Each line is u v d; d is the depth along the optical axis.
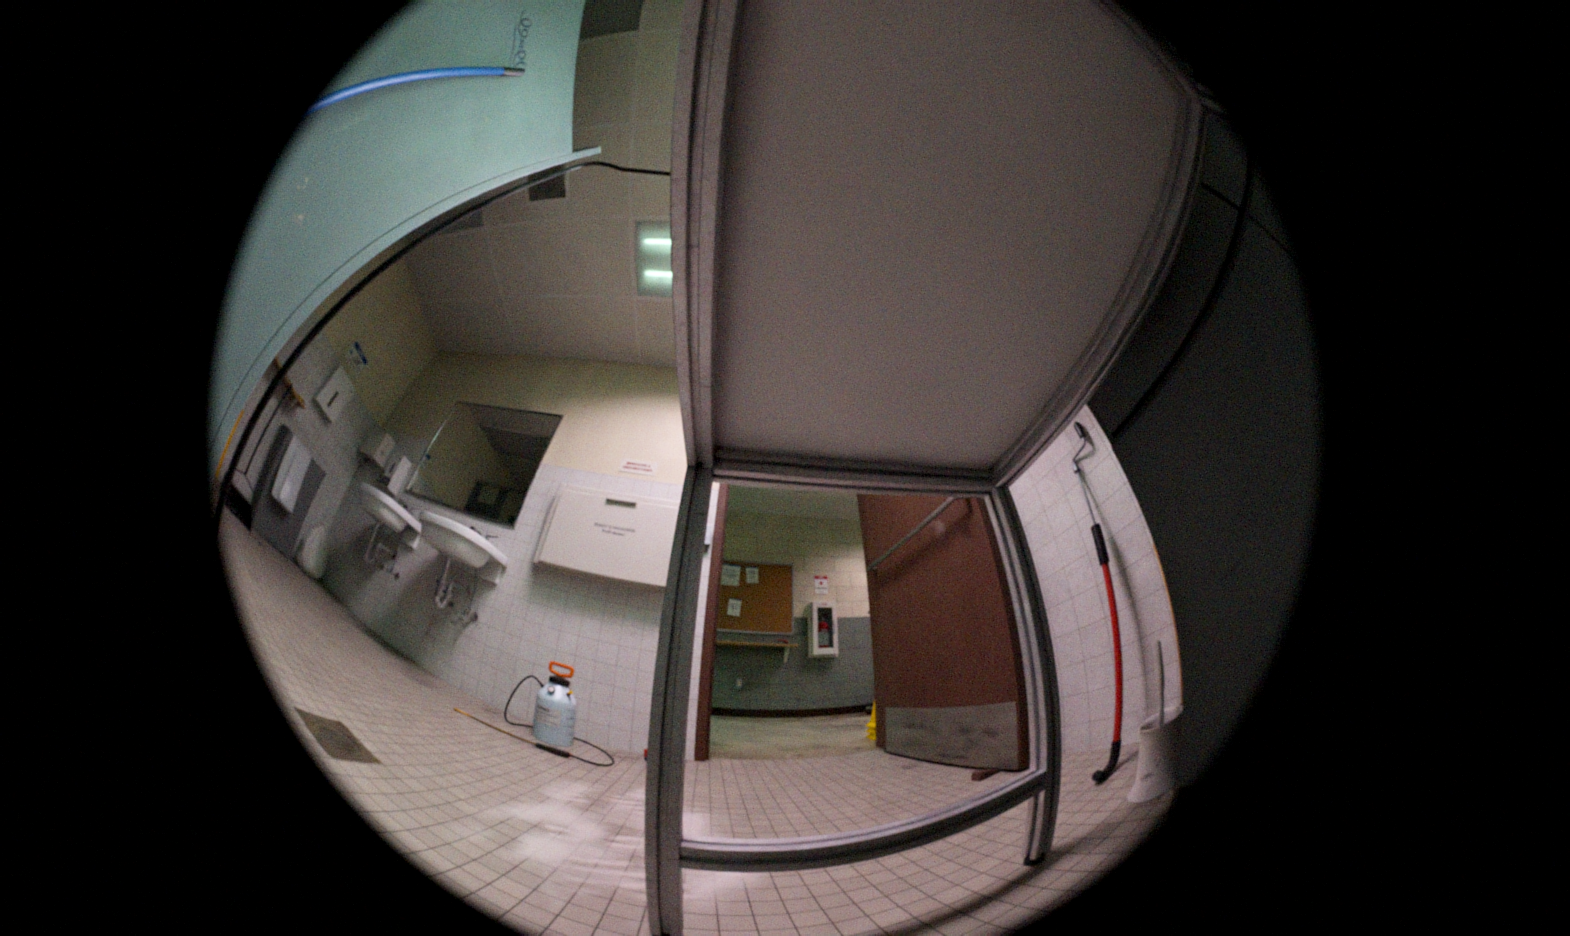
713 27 0.121
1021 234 0.252
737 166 0.237
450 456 1.774
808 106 0.193
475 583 1.288
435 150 0.316
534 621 1.318
